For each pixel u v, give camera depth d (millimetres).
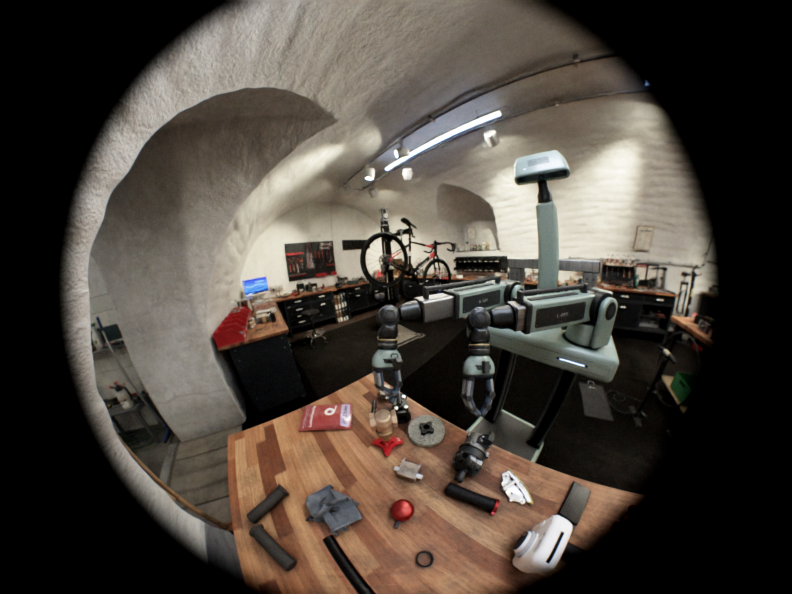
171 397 636
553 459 550
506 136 1449
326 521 167
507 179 2149
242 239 1805
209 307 1017
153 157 343
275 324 1578
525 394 1222
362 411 553
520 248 2969
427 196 3333
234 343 1106
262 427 427
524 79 624
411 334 2964
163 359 640
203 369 880
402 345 2628
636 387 574
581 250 2026
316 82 512
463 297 515
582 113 645
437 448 375
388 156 2246
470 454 287
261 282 3048
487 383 362
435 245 2500
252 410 1245
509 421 816
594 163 1048
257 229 2431
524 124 1171
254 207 1486
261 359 1281
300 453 358
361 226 4809
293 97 566
